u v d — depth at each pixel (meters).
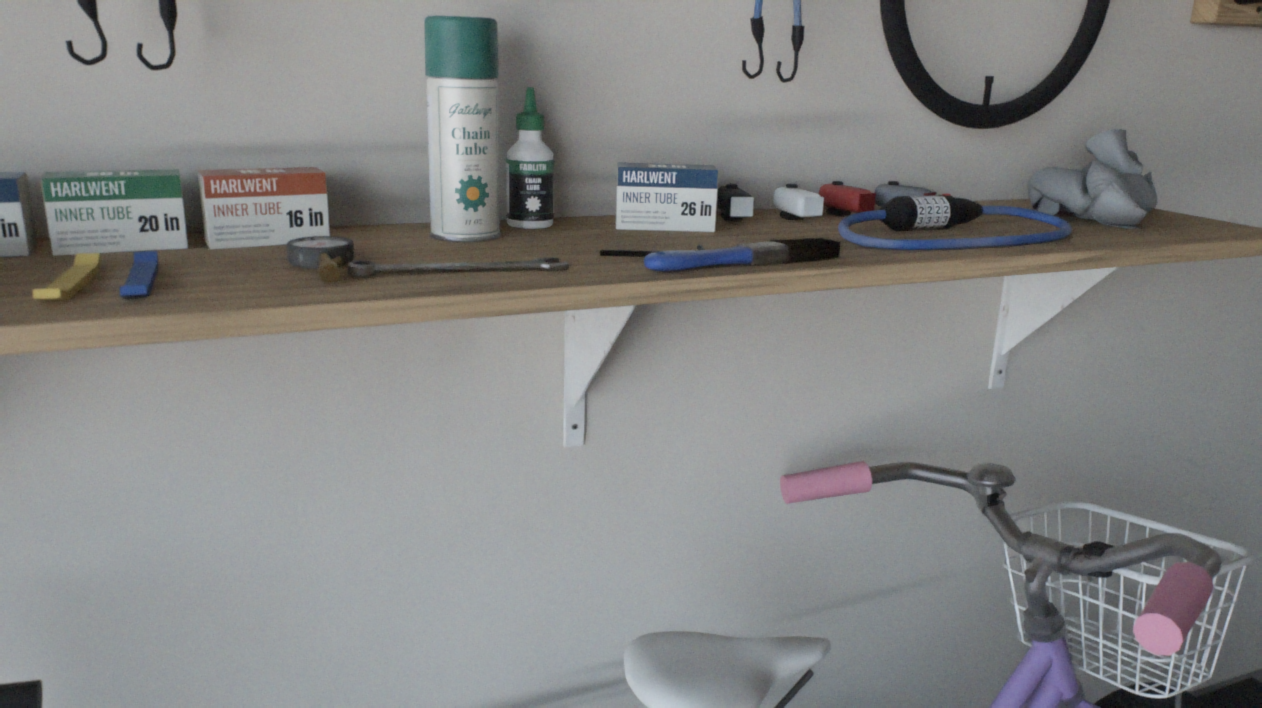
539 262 0.788
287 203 0.841
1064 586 1.558
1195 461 1.600
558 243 0.895
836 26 1.101
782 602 1.323
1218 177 1.425
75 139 0.838
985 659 1.532
